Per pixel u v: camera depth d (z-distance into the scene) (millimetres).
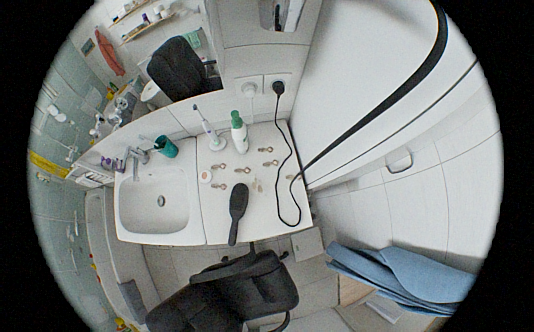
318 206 1265
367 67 136
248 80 346
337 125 268
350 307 894
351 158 244
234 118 343
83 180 352
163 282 974
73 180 304
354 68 163
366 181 592
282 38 234
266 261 684
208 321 373
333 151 307
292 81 385
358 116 197
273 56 287
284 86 371
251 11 156
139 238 412
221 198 488
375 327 380
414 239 274
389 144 146
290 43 251
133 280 651
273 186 507
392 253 319
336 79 221
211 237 446
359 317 656
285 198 496
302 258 1144
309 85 337
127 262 720
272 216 477
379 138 162
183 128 492
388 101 54
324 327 652
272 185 508
